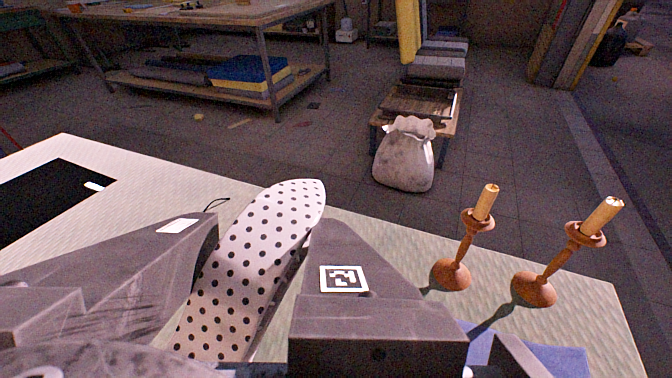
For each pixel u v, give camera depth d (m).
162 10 2.573
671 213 1.538
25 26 3.385
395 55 4.136
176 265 0.094
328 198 1.738
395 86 2.374
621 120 2.367
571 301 0.390
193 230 0.105
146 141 2.387
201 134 2.449
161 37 5.538
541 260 1.338
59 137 0.829
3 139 2.513
